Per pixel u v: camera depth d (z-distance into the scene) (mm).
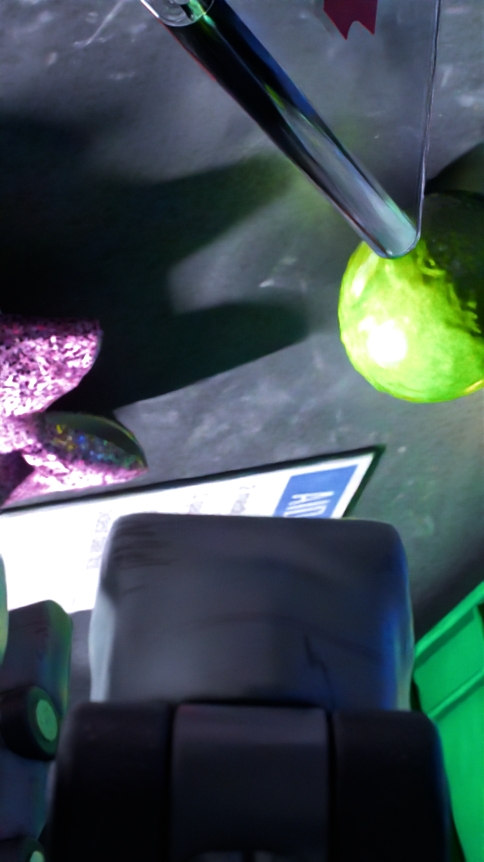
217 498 611
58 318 437
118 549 123
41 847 351
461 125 434
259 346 518
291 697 107
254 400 551
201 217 443
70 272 452
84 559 632
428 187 458
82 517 596
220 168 425
